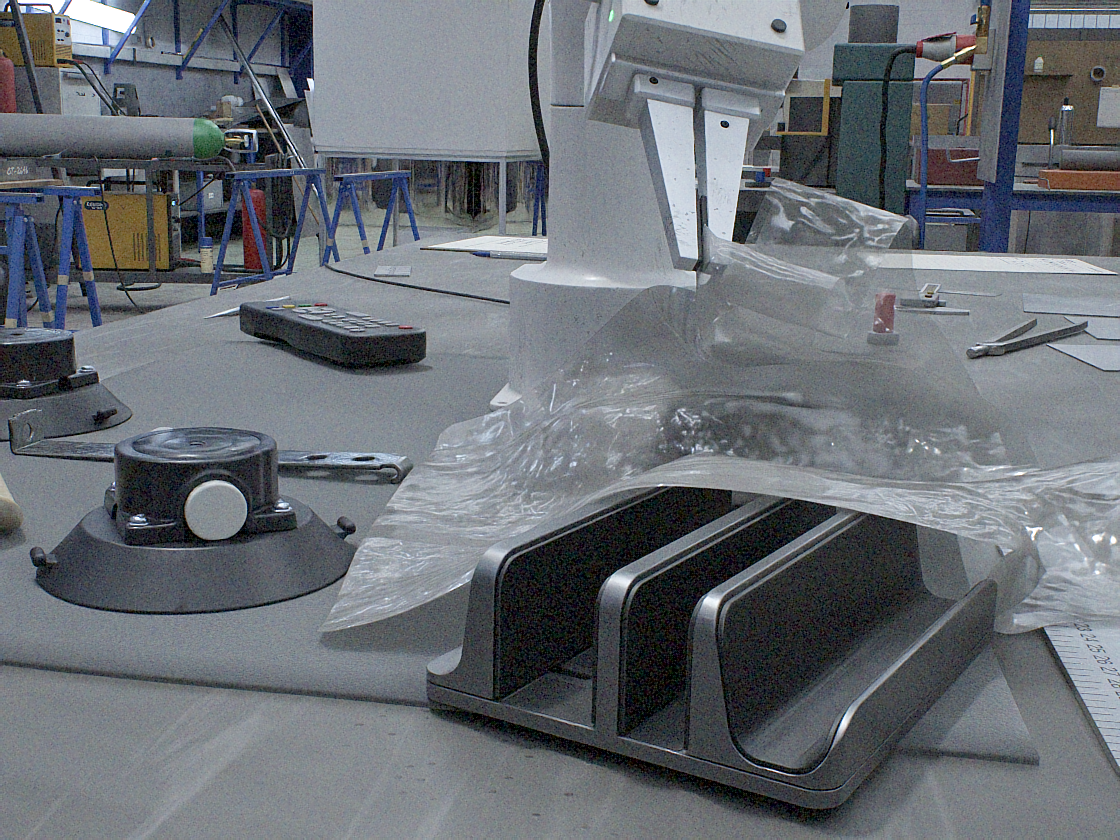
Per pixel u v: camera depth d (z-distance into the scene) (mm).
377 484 644
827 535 415
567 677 410
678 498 472
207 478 490
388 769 370
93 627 457
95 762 370
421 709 408
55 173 8161
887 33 4061
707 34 540
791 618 385
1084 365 1045
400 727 395
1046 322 1279
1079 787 370
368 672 425
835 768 343
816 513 473
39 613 469
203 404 813
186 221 11928
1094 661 450
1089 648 461
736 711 353
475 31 7742
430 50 7816
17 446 685
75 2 9774
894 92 3858
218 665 428
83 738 384
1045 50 10642
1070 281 1641
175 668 425
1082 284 1611
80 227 5134
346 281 1473
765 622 371
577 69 787
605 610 367
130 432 737
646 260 805
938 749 384
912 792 364
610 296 784
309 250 11525
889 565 451
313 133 13099
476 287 1448
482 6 7706
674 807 353
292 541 503
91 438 722
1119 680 435
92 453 676
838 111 4045
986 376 989
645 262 805
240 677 419
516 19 7844
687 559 391
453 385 890
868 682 400
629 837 337
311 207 12101
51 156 7652
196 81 12009
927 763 381
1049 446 771
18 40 8755
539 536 402
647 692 380
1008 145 3455
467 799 354
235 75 12747
